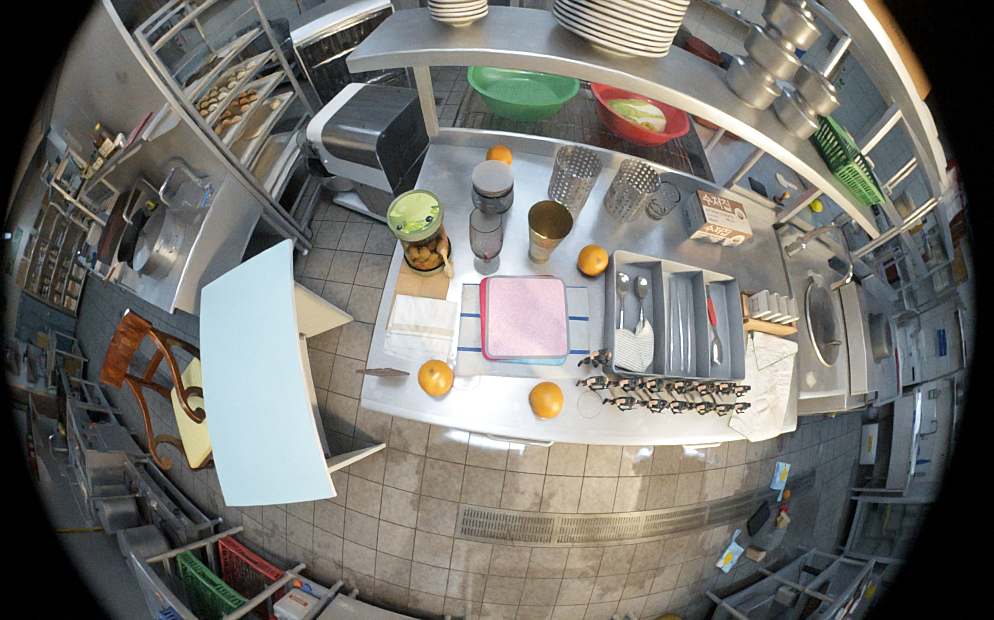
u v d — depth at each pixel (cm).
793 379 53.9
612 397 55.6
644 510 115.3
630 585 99.7
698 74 29.9
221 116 93.3
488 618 96.7
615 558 106.9
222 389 64.5
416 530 114.8
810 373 53.8
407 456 127.1
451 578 105.9
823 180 25.5
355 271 157.4
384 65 31.0
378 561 107.6
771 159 83.4
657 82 27.4
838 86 92.5
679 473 120.4
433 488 122.3
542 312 60.4
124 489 55.1
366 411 133.7
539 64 29.4
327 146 104.7
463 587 104.0
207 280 85.8
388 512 117.5
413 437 130.2
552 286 62.3
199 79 62.7
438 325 59.9
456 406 55.5
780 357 56.1
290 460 59.6
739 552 93.7
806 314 59.9
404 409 55.3
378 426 131.5
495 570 107.7
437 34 30.5
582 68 28.6
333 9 112.6
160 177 81.8
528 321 59.9
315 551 106.2
